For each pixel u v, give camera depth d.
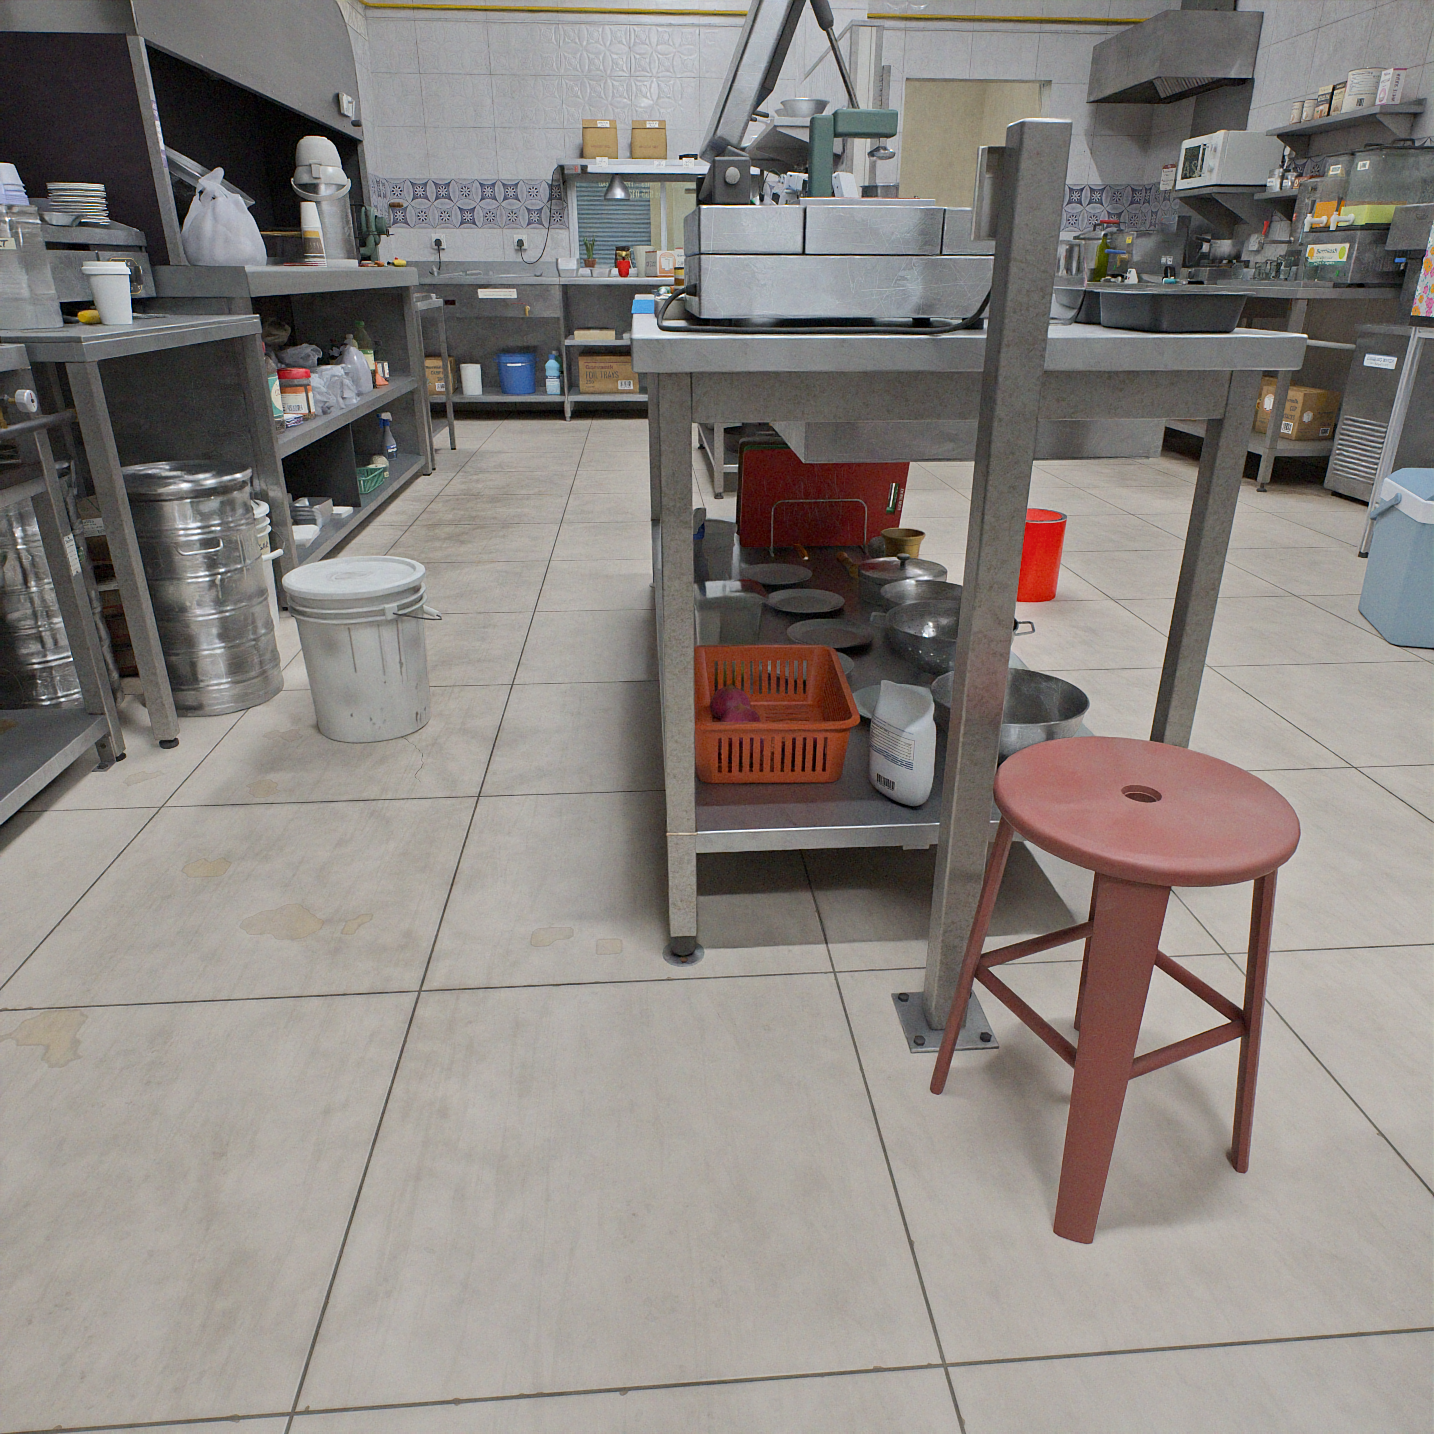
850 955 1.566
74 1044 1.382
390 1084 1.316
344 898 1.704
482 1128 1.249
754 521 2.877
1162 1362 0.983
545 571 3.550
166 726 2.209
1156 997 1.477
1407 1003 1.466
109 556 2.534
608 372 7.047
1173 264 6.525
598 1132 1.243
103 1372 0.972
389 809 1.985
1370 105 4.829
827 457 1.539
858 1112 1.274
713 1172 1.189
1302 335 1.226
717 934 1.614
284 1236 1.109
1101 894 0.998
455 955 1.563
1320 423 4.991
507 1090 1.307
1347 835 1.902
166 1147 1.221
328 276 3.468
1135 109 7.066
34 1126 1.250
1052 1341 1.002
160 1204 1.146
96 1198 1.153
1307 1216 1.135
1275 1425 0.930
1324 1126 1.255
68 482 2.265
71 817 1.953
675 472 1.262
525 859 1.818
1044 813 1.039
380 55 6.613
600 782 2.091
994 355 1.071
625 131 6.885
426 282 6.587
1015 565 1.148
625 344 6.867
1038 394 1.076
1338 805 2.009
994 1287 1.055
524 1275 1.066
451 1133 1.241
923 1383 0.964
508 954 1.566
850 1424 0.930
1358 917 1.661
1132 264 6.354
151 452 2.928
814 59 5.065
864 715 1.806
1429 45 4.616
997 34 6.828
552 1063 1.351
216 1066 1.345
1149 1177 1.184
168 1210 1.139
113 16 2.521
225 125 4.190
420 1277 1.064
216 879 1.756
